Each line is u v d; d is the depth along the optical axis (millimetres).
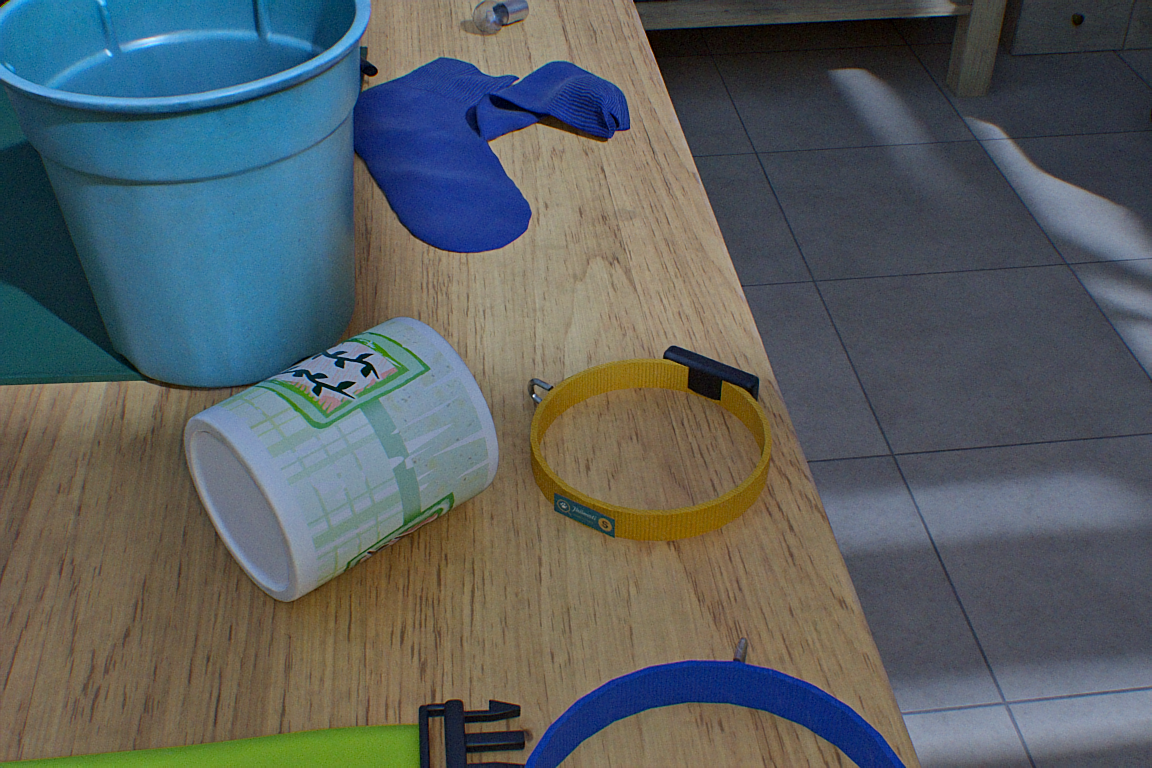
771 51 3042
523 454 610
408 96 876
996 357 2158
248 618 534
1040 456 1972
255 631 528
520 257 736
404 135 830
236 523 536
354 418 511
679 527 564
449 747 474
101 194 568
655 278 721
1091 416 2043
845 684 509
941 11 2747
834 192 2558
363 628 530
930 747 1573
